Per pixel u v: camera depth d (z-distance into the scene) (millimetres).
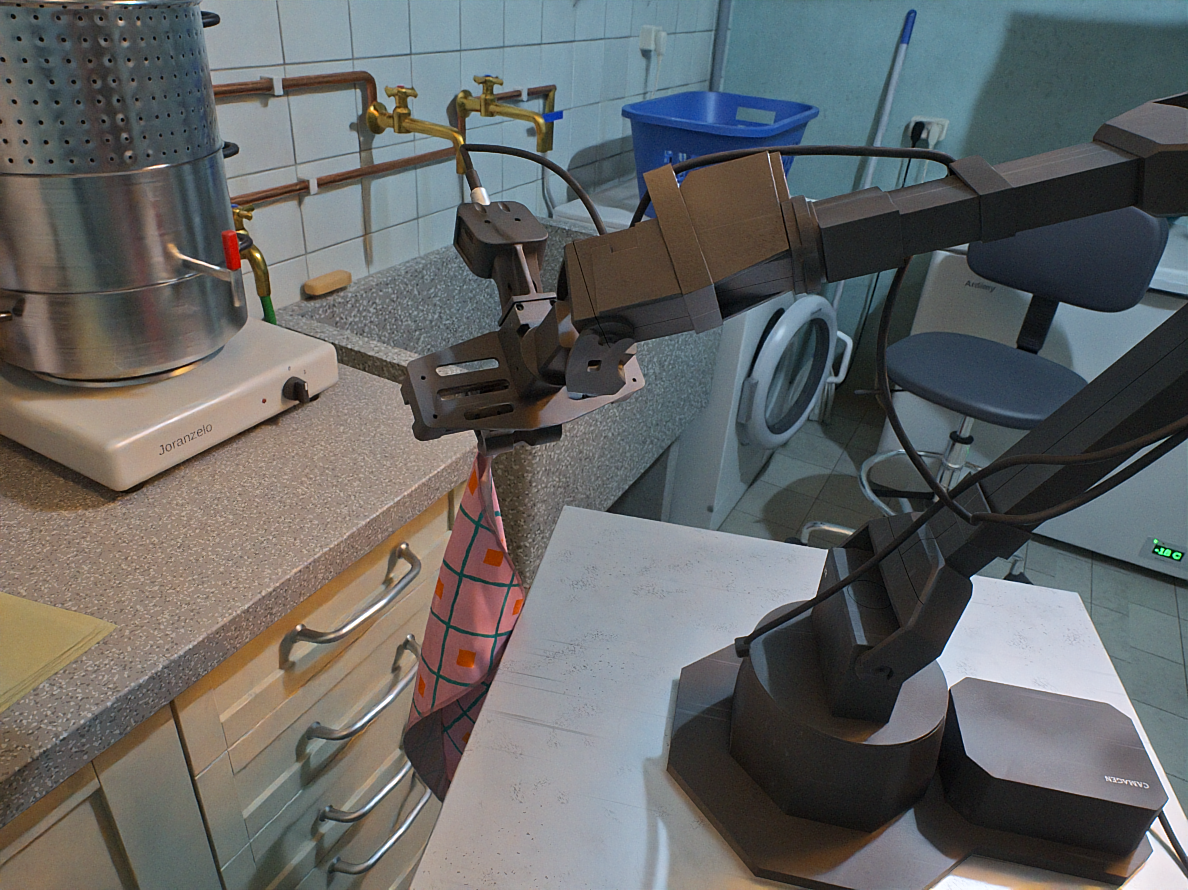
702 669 606
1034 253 1849
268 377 905
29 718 577
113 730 604
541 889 465
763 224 376
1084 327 2097
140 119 738
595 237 402
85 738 584
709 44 2708
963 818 512
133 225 768
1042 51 2432
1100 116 2429
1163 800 479
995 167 378
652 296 380
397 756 1080
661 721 574
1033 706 536
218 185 847
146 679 617
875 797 483
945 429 2384
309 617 843
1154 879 494
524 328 474
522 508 1278
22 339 796
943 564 443
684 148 1894
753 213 379
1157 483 2167
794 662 518
